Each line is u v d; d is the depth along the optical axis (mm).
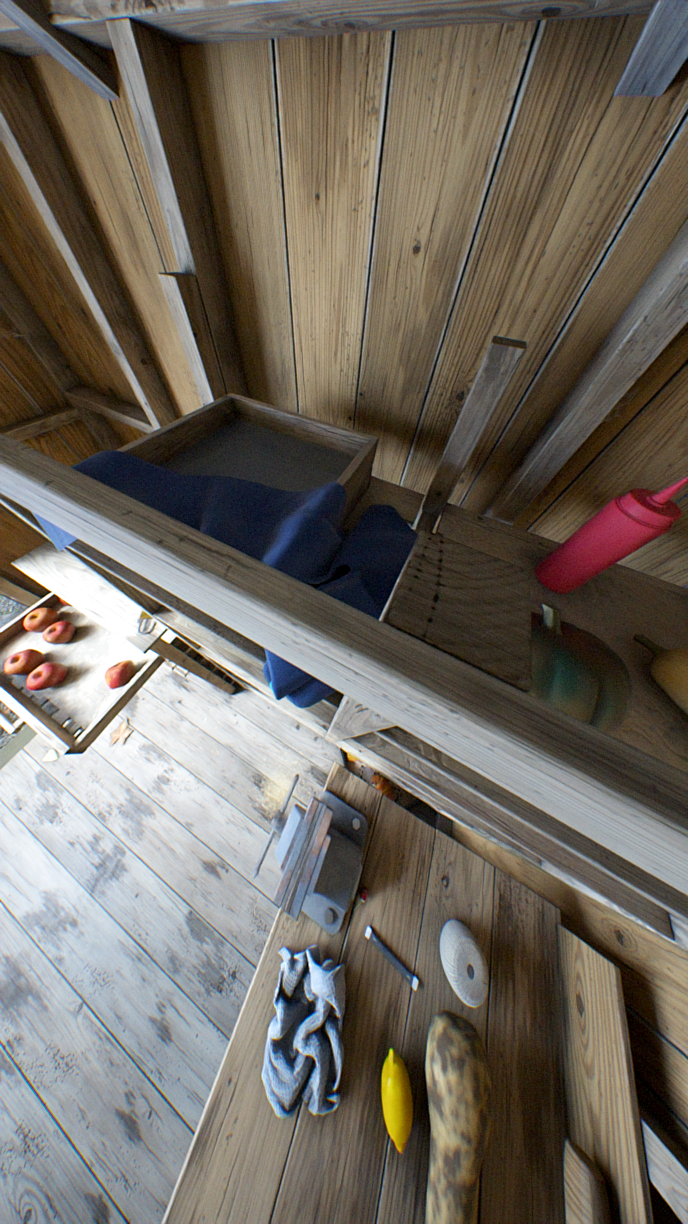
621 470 412
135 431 1005
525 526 551
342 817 625
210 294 465
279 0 236
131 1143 746
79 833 1102
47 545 930
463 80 256
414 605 75
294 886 491
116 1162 730
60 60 340
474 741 67
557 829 225
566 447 368
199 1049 838
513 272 324
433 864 598
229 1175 388
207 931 976
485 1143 383
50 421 900
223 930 981
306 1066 432
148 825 1132
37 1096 776
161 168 356
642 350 279
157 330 629
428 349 416
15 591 970
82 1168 722
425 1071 429
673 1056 405
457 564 85
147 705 1403
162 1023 860
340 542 349
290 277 433
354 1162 400
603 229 277
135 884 1031
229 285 484
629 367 291
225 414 487
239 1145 401
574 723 59
